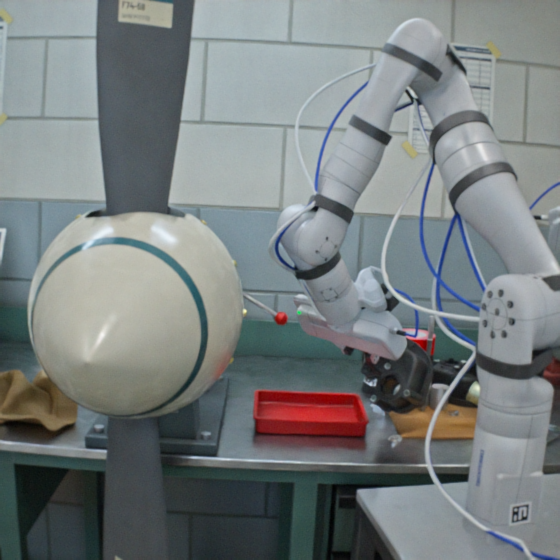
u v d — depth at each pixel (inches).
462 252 69.97
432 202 69.21
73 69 66.65
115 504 39.56
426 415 54.05
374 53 67.06
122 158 35.35
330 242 40.64
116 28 34.45
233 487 72.98
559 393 61.23
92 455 44.27
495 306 32.18
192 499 73.10
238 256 69.58
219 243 37.76
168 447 44.68
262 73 67.14
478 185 34.84
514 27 66.88
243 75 67.13
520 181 69.07
